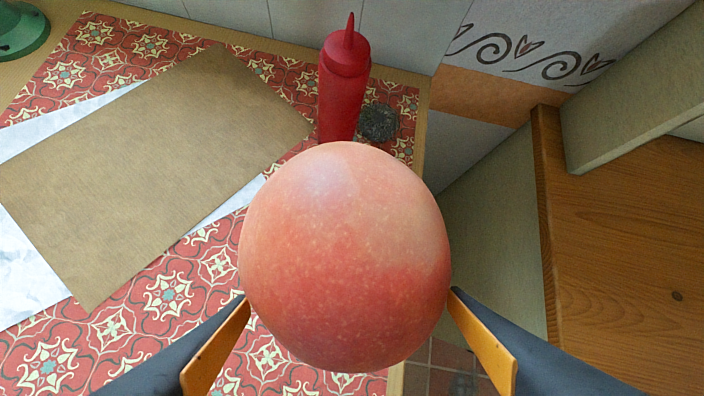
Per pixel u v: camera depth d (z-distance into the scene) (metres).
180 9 0.459
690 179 0.482
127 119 0.393
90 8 0.459
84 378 0.288
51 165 0.358
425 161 0.785
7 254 0.317
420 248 0.071
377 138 0.406
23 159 0.356
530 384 0.055
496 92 0.508
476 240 0.652
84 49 0.428
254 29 0.469
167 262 0.336
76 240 0.330
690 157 0.500
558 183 0.446
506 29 0.399
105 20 0.452
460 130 0.630
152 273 0.330
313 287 0.067
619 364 0.357
